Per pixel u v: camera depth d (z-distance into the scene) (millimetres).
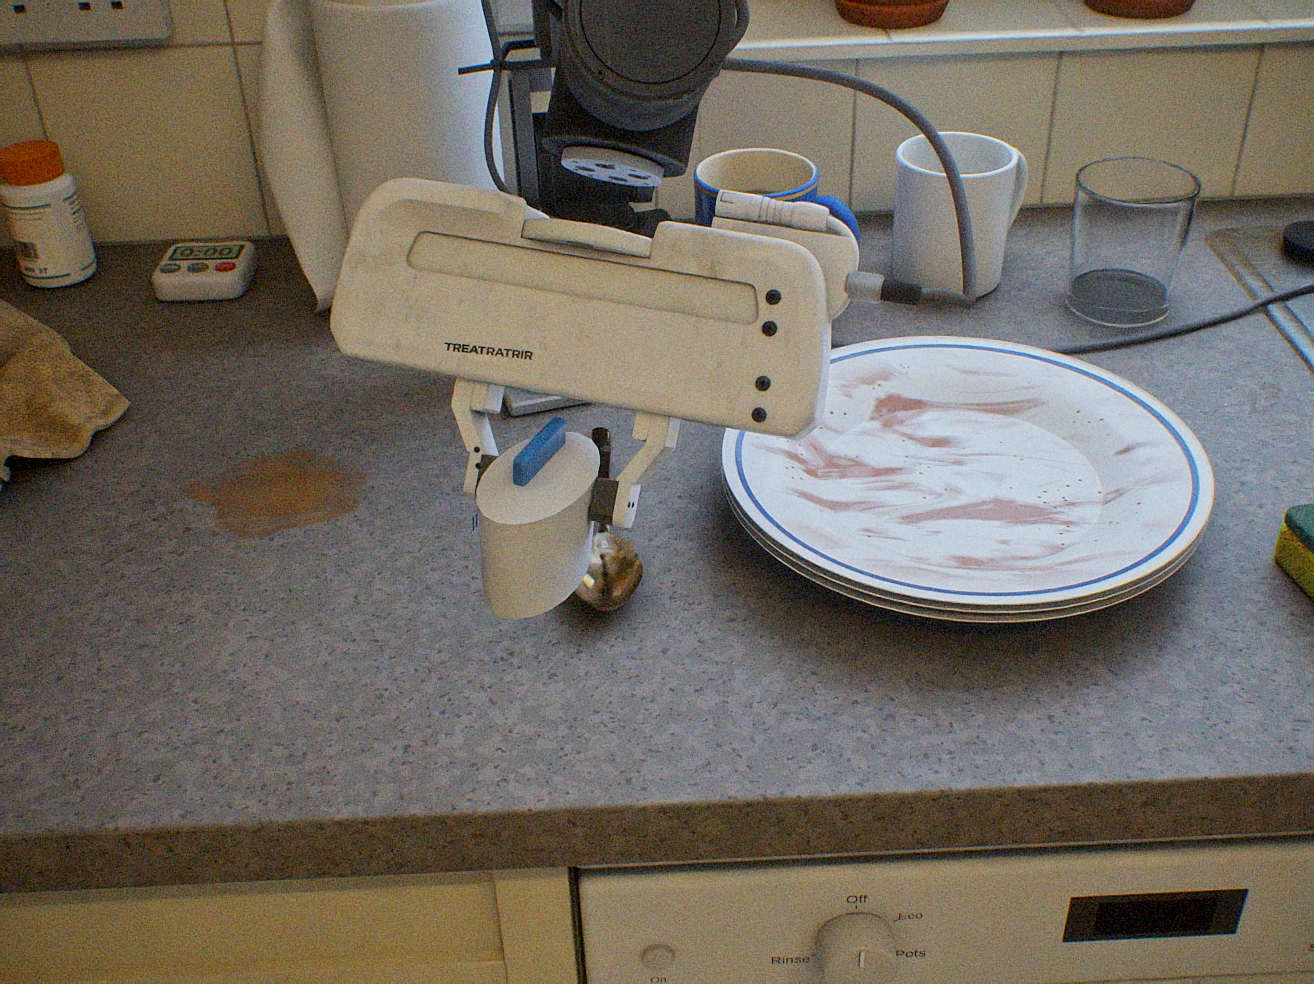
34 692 716
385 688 711
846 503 801
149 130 1095
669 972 755
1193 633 729
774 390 553
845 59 1071
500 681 713
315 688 713
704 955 748
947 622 741
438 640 740
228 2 1045
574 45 496
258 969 755
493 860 659
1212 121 1123
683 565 786
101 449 898
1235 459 855
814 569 732
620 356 565
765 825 653
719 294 560
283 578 786
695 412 559
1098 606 711
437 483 857
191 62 1068
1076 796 650
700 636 737
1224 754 660
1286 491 827
